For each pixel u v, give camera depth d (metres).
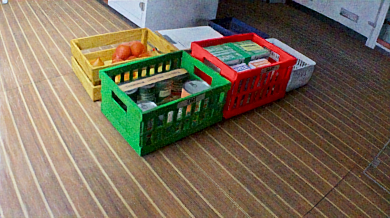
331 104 1.382
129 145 0.968
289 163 1.011
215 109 1.075
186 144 1.015
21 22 1.630
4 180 0.752
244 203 0.847
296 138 1.129
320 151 1.086
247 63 1.244
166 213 0.782
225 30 1.576
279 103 1.312
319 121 1.248
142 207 0.784
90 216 0.729
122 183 0.839
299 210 0.847
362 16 2.211
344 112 1.343
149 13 1.522
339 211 0.856
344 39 2.276
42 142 0.905
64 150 0.897
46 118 0.999
